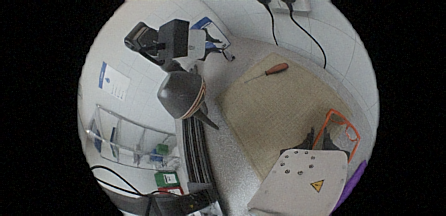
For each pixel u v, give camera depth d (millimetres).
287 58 236
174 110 198
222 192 187
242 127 239
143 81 559
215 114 312
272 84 237
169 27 76
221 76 378
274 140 184
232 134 250
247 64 325
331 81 136
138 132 872
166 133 1103
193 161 260
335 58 108
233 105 283
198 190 193
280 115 197
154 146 1236
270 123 204
